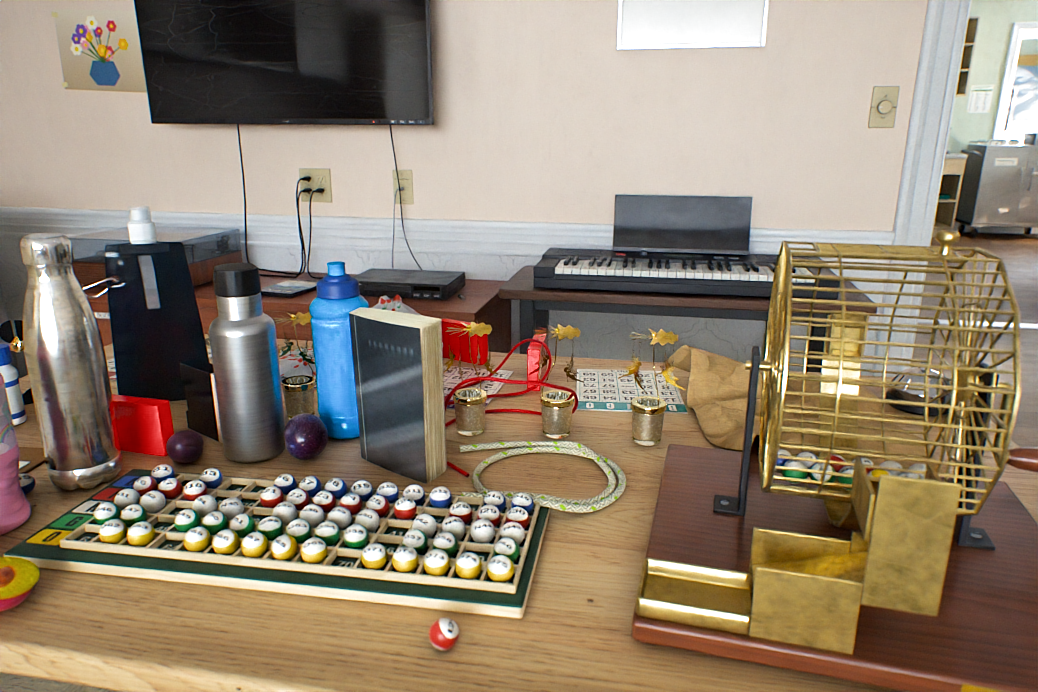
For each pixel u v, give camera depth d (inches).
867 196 86.33
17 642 21.52
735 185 88.89
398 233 98.89
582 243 94.13
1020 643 20.16
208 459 33.28
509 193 94.66
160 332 39.19
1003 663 19.41
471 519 27.28
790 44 83.48
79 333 28.86
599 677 20.11
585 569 25.02
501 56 90.10
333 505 27.48
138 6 90.79
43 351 28.36
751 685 19.86
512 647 21.26
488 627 22.10
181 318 39.33
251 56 89.71
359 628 22.05
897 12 80.57
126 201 106.11
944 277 225.27
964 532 24.69
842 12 81.59
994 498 28.04
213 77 91.43
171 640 21.55
